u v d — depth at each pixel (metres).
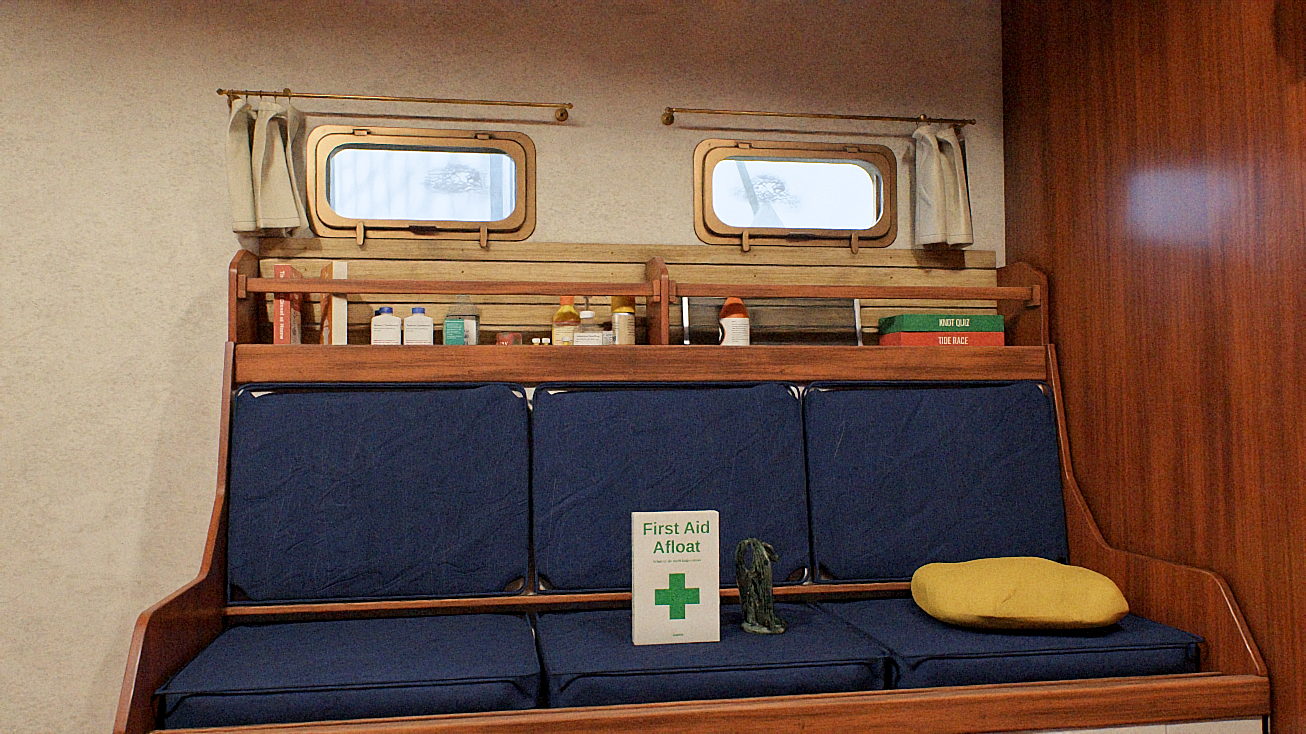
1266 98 1.725
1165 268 1.980
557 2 2.418
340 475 2.028
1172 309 1.960
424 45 2.365
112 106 2.252
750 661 1.701
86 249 2.234
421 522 2.037
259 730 1.460
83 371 2.226
